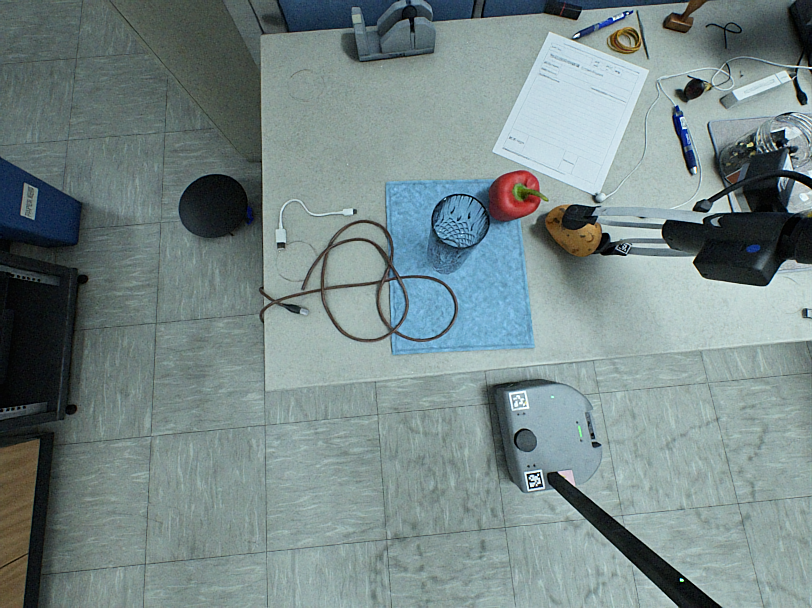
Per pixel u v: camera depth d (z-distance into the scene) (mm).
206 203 1210
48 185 1196
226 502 1130
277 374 488
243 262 1284
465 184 539
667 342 496
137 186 1342
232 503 1130
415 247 519
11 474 992
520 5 612
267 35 595
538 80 578
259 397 1193
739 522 1120
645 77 579
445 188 537
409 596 1080
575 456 1008
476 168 548
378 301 501
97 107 1408
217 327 1239
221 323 1241
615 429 1174
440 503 1130
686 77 580
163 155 1367
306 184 543
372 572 1092
